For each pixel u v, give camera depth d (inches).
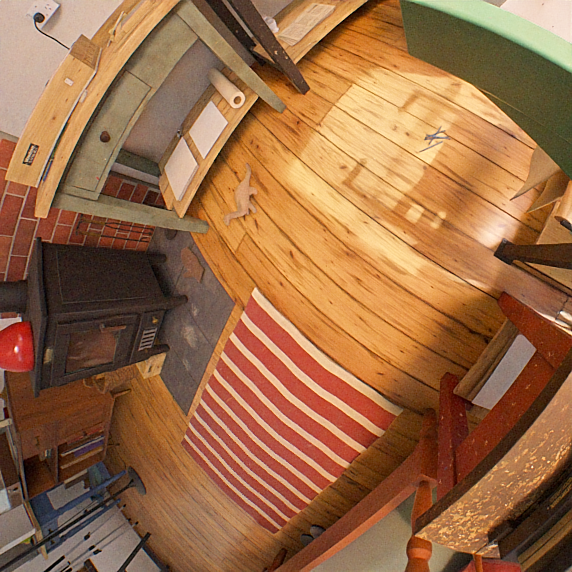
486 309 30.84
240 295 29.71
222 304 28.53
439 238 34.16
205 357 24.22
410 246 34.18
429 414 23.37
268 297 30.14
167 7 12.10
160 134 29.26
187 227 27.85
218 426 18.83
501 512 5.40
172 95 28.91
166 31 13.98
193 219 29.71
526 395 11.92
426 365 27.94
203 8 26.15
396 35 46.83
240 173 36.93
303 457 19.54
